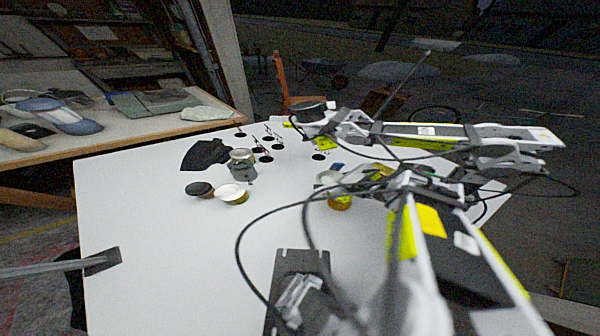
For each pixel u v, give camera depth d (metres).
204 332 0.322
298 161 0.707
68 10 1.347
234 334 0.322
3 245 0.981
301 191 0.589
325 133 0.329
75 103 0.843
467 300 0.127
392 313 0.092
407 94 2.267
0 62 1.353
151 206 0.513
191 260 0.411
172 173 0.617
